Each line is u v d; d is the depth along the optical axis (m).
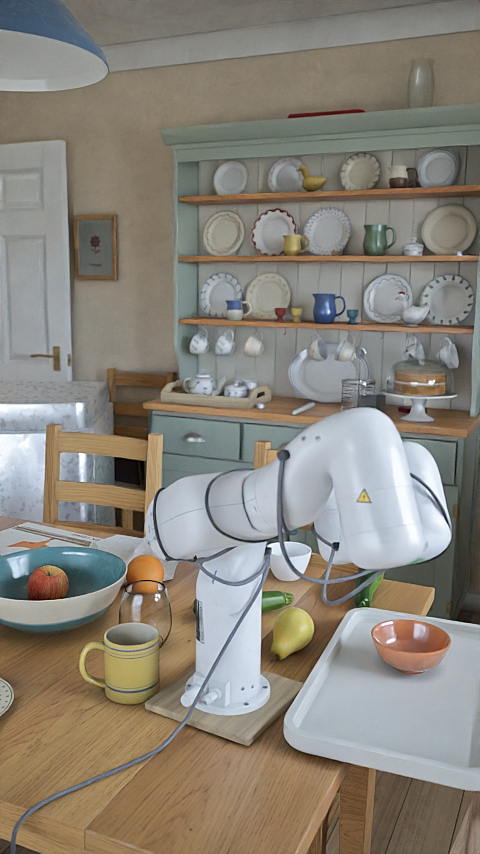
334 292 3.310
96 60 1.359
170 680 1.207
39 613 1.275
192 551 0.958
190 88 3.457
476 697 1.143
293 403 3.300
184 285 3.448
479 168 2.997
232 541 0.954
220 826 0.885
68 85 1.450
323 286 3.325
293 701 1.093
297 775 0.978
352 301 3.284
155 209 3.626
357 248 3.239
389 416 3.003
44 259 3.753
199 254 3.537
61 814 0.901
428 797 2.102
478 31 2.949
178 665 1.254
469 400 3.155
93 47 1.233
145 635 1.191
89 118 3.688
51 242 3.702
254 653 1.109
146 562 1.520
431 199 3.087
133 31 3.300
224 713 1.088
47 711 1.116
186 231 3.421
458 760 0.991
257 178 3.366
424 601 1.522
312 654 1.298
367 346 3.290
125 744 1.039
